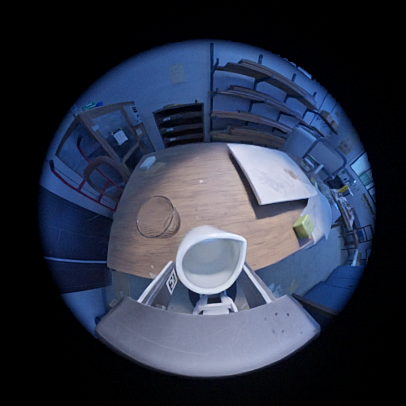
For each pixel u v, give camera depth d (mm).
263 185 209
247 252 174
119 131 461
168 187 263
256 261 162
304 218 164
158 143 1263
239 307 530
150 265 161
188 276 72
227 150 366
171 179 279
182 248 61
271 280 629
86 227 458
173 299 586
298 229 170
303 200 234
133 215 221
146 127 903
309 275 525
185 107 767
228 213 218
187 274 75
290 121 756
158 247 182
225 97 652
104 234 687
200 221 211
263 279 650
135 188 273
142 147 949
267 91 422
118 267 146
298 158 421
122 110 358
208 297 369
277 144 1055
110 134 369
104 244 654
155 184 273
